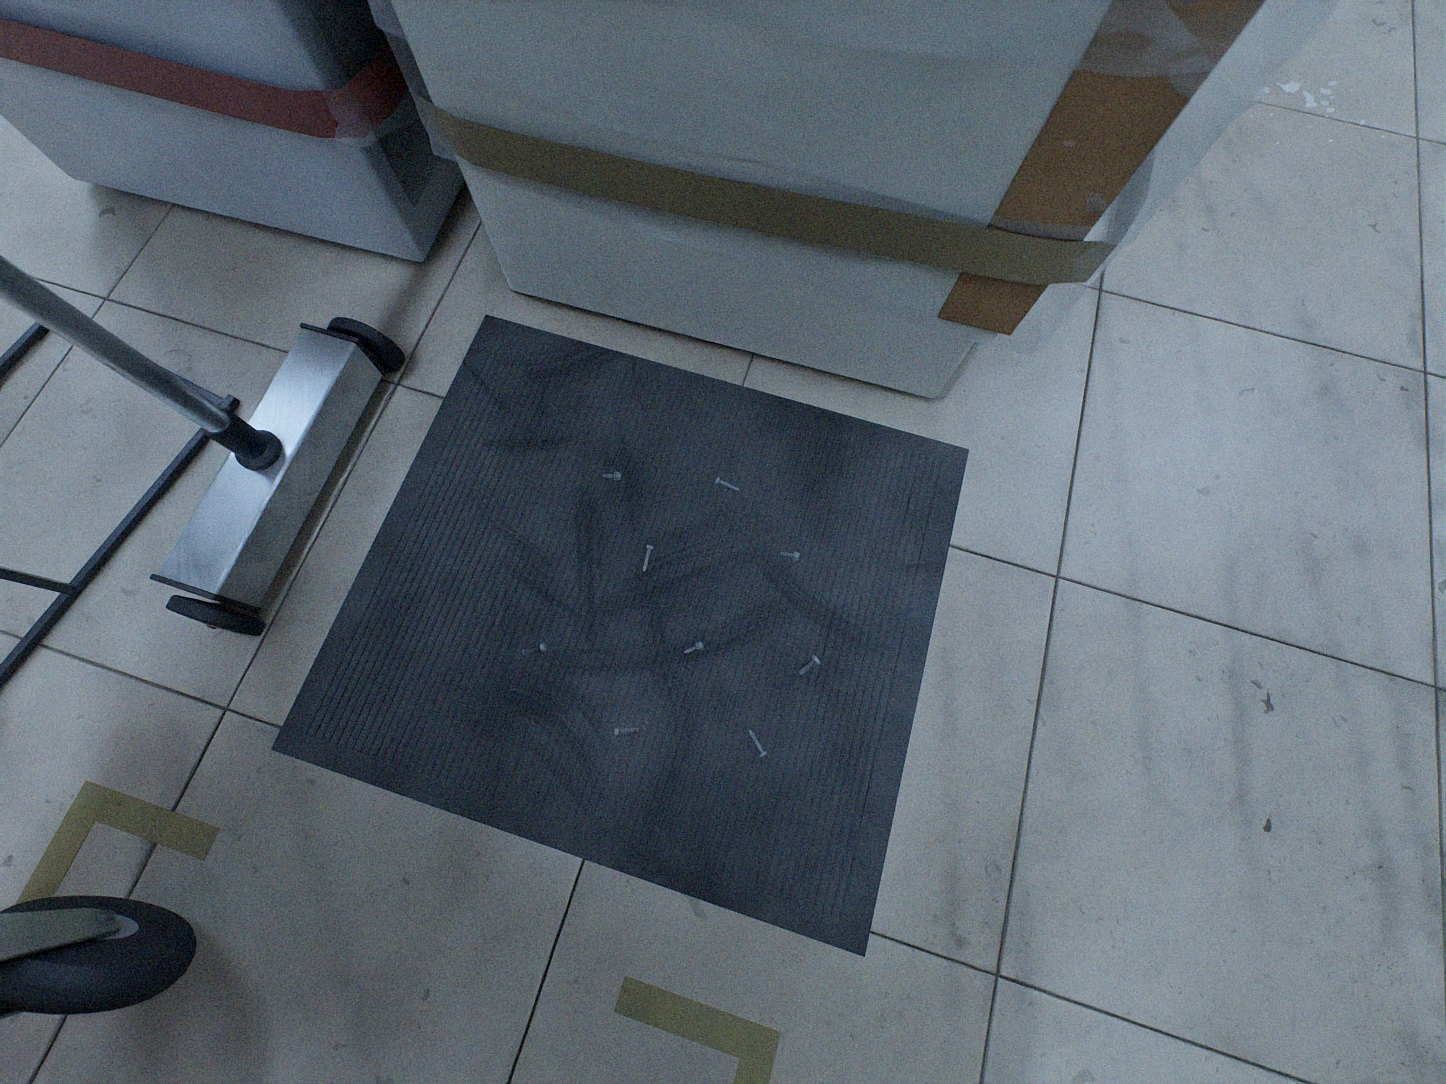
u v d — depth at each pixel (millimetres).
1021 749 651
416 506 719
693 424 754
